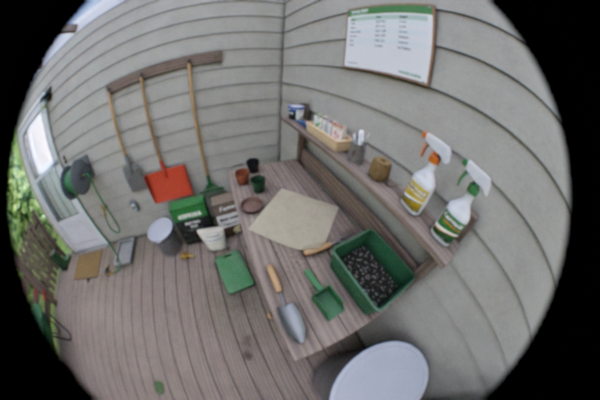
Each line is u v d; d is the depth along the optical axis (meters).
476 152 0.280
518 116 0.109
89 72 0.437
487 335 0.166
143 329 0.854
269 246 0.720
